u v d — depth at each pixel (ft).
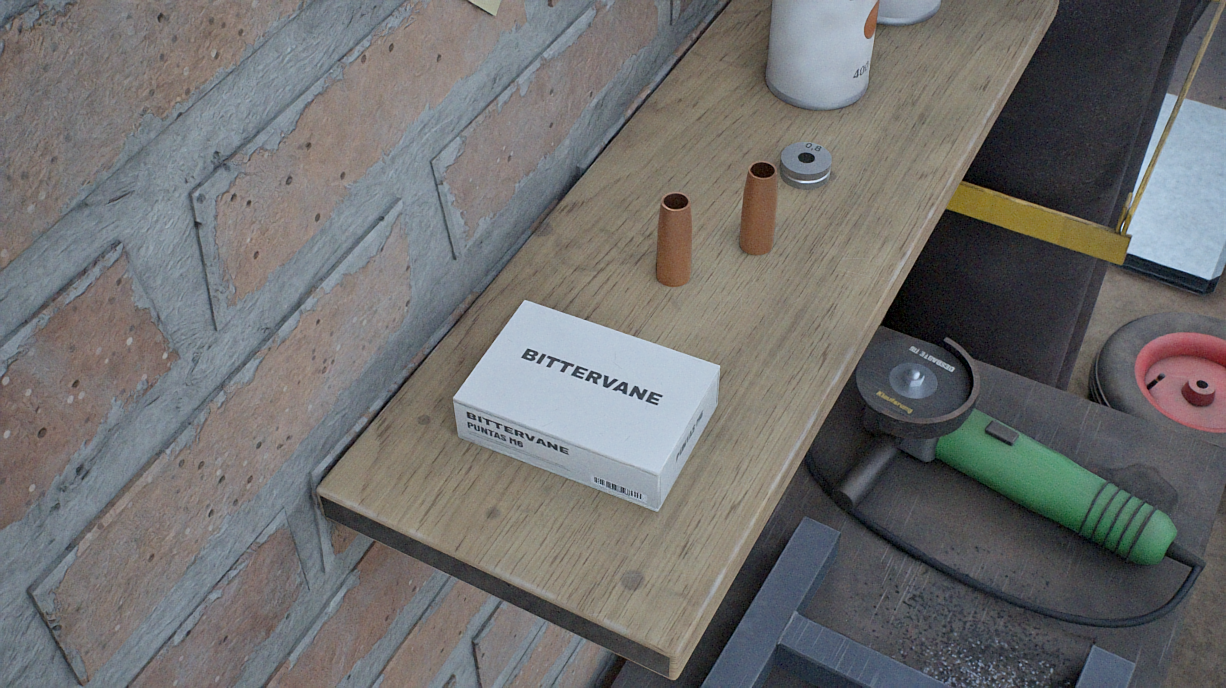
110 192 1.642
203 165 1.776
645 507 2.235
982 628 4.284
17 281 1.559
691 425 2.256
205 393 1.949
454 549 2.186
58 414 1.674
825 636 4.124
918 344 4.765
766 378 2.424
